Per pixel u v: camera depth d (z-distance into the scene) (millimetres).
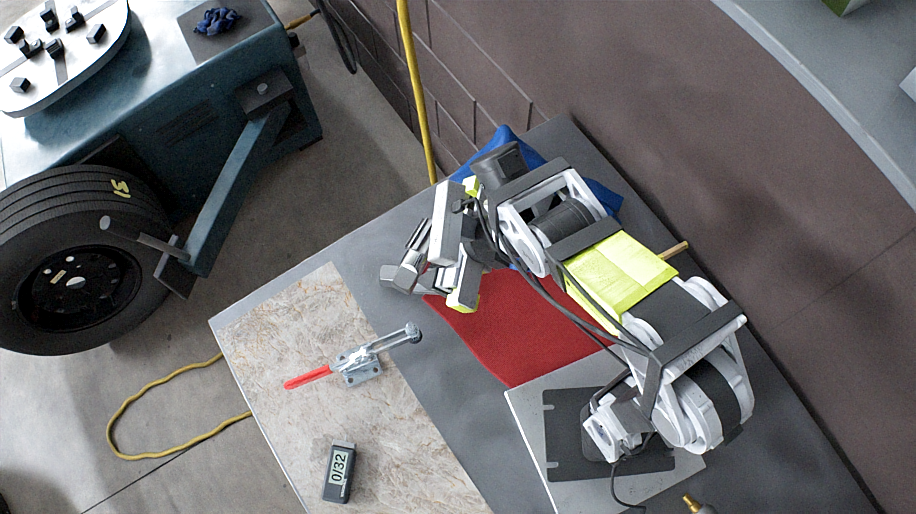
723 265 825
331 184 1977
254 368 808
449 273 657
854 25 277
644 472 713
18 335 1365
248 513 1532
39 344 1458
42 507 1506
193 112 1557
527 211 584
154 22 1553
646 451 671
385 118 2087
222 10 1506
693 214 829
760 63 551
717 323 392
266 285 862
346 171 1997
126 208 1362
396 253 879
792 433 745
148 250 1488
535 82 1046
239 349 820
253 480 1574
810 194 585
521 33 984
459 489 736
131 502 1531
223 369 1715
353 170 1998
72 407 1654
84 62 1369
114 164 1481
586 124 970
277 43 1553
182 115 1533
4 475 1546
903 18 282
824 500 699
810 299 672
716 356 424
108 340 1680
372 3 1614
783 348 779
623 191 915
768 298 759
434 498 732
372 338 825
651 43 699
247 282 1834
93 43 1401
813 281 650
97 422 1636
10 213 1161
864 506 688
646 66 737
